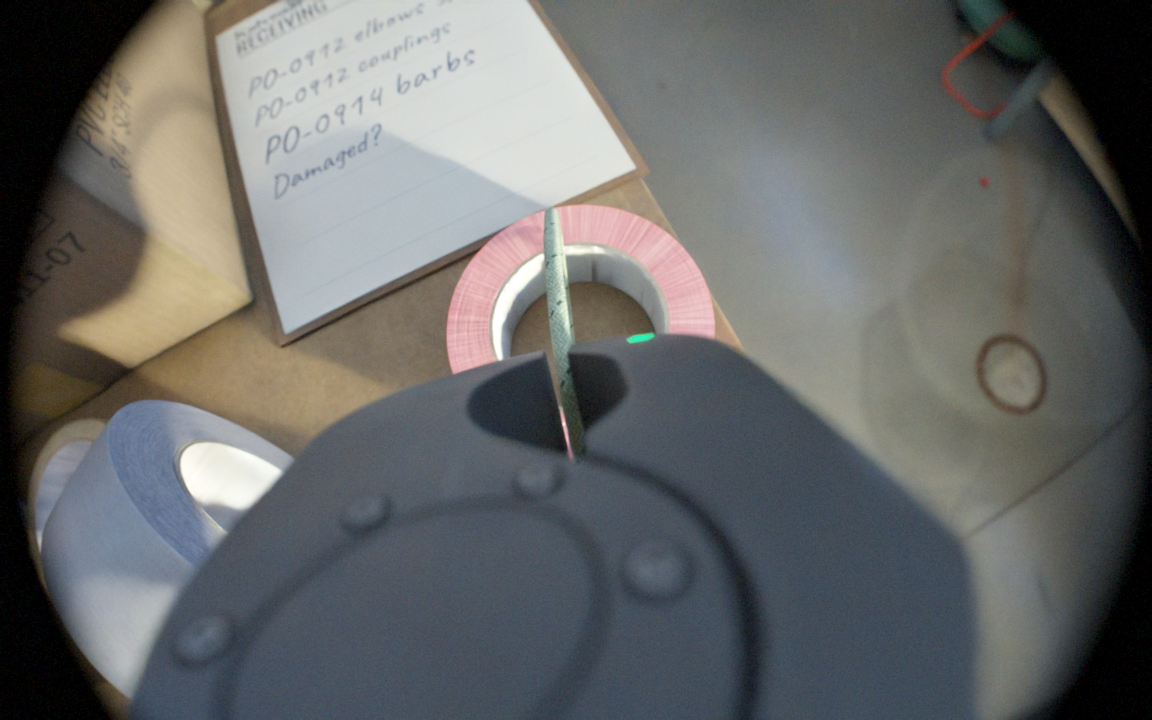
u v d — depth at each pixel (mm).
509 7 312
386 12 320
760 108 1268
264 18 331
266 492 55
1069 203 1154
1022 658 924
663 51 1331
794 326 1127
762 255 1171
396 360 263
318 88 307
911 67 1276
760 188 1212
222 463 198
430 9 317
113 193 180
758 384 56
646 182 1236
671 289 221
